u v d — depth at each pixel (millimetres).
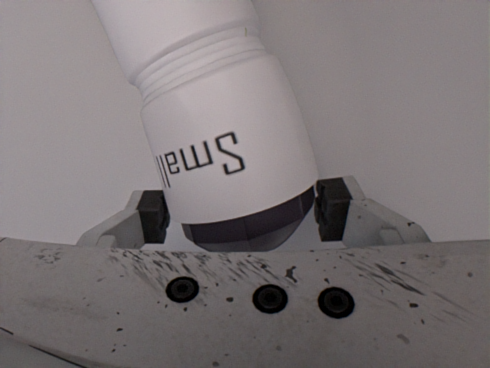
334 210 65
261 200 72
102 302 69
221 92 79
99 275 78
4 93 351
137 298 65
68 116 290
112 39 114
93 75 276
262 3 174
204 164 84
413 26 92
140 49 98
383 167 109
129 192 241
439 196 80
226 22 78
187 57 87
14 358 65
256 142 73
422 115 91
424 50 88
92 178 266
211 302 54
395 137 104
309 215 144
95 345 58
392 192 103
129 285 70
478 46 62
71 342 61
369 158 117
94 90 274
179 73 90
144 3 92
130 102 249
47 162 301
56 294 78
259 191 72
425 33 86
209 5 79
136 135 242
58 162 292
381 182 109
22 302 79
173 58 91
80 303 71
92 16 281
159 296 63
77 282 79
